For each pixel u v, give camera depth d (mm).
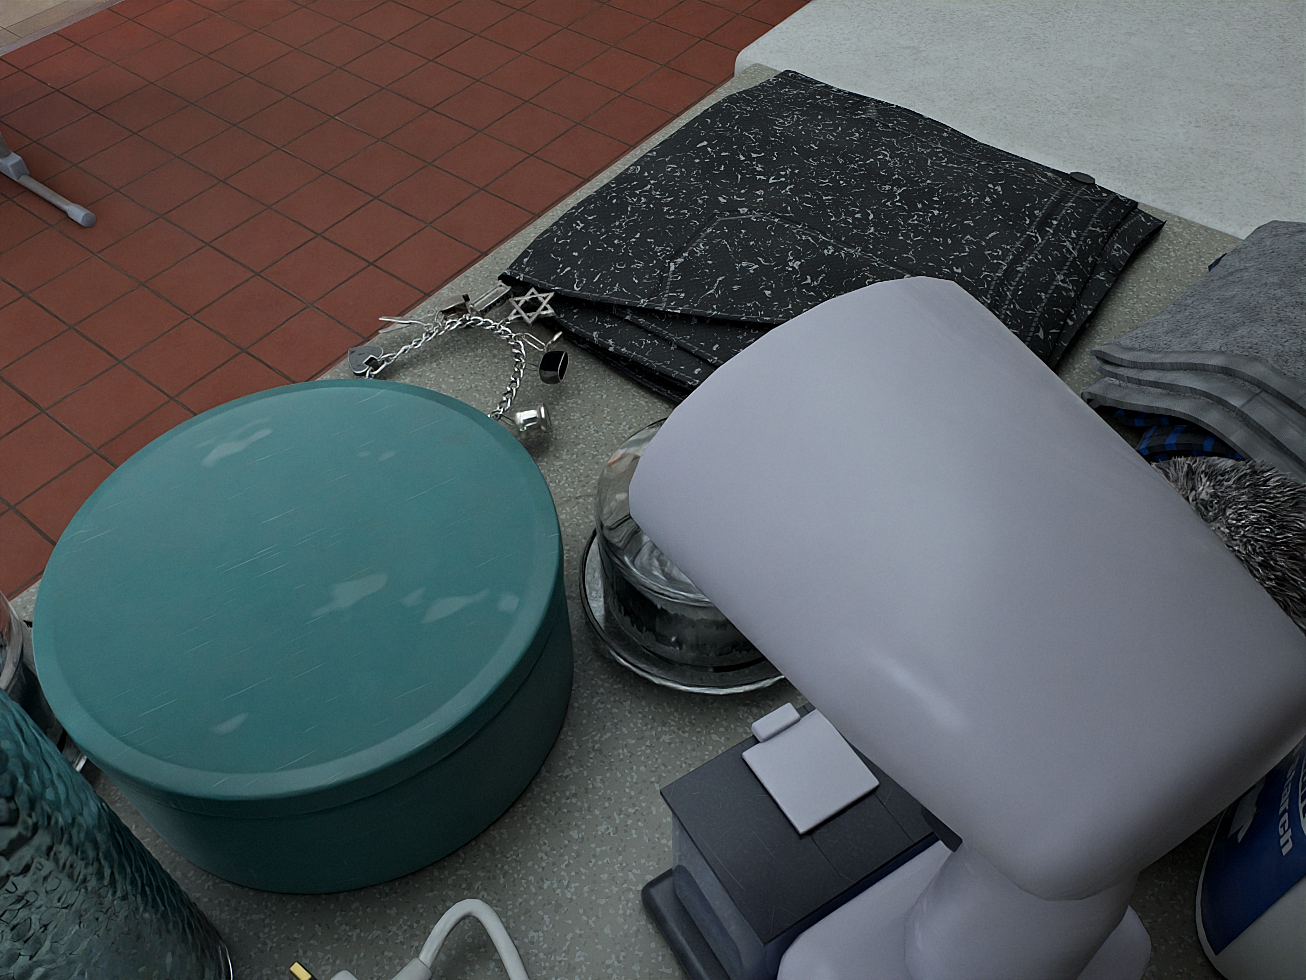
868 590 204
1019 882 193
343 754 370
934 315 239
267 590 415
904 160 684
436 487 446
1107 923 241
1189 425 539
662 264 621
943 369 226
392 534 431
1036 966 255
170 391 1909
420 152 2369
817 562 210
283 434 467
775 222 641
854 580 206
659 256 625
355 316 2027
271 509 440
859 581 206
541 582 414
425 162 2344
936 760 196
